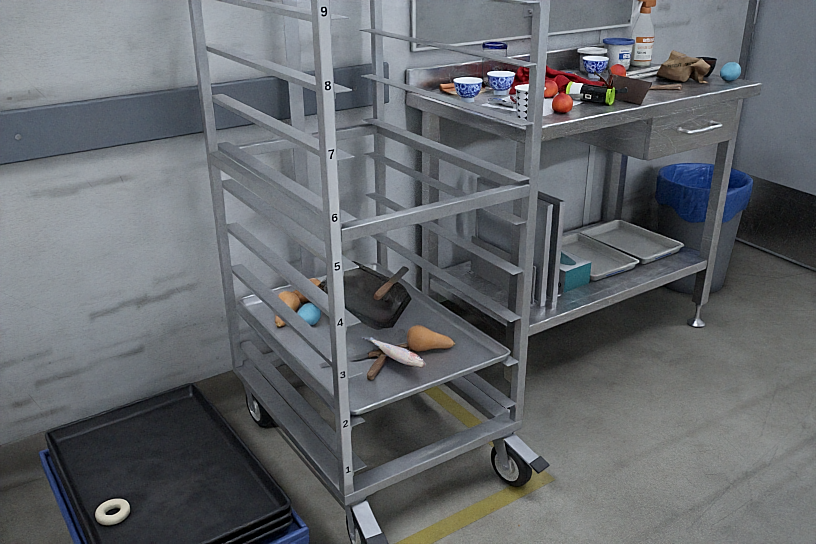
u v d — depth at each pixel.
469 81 2.232
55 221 1.901
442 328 2.050
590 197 2.993
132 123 1.898
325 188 1.426
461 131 2.521
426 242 2.517
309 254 2.255
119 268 2.036
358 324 2.075
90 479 1.802
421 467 1.837
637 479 2.048
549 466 2.101
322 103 1.354
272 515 1.655
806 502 1.959
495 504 1.967
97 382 2.114
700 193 2.823
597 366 2.560
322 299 1.668
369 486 1.763
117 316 2.079
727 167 2.544
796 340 2.699
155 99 1.909
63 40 1.769
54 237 1.913
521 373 1.917
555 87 2.223
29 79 1.758
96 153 1.899
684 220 2.914
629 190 3.115
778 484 2.022
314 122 2.208
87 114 1.832
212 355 2.290
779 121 3.192
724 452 2.145
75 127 1.827
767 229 3.355
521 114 1.998
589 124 2.050
